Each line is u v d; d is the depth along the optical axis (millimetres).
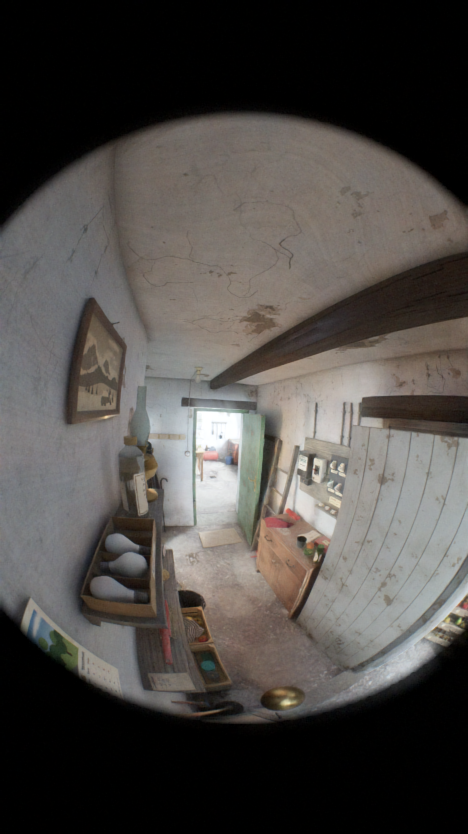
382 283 359
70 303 186
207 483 4734
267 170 113
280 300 600
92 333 286
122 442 649
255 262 405
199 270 441
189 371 2084
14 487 93
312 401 1786
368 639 355
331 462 1462
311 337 703
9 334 75
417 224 108
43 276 94
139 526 420
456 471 372
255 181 144
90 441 354
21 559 57
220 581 1620
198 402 2722
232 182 147
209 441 7137
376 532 671
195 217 238
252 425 2508
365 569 651
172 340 1086
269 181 141
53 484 185
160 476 2576
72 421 244
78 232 107
